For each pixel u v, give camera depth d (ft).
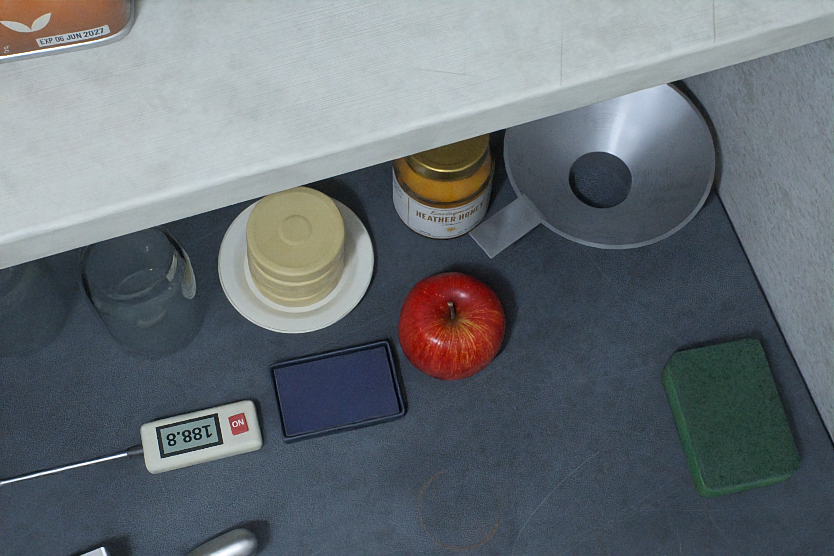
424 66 1.601
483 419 2.815
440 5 1.637
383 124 1.568
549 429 2.808
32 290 2.922
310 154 1.554
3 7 1.496
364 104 1.579
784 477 2.702
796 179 2.638
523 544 2.709
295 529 2.715
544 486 2.758
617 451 2.791
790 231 2.738
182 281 2.935
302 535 2.711
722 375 2.751
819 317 2.719
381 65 1.601
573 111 2.955
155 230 2.984
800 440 2.806
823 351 2.748
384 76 1.595
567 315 2.914
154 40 1.611
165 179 1.535
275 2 1.636
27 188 1.528
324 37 1.616
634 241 2.765
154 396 2.826
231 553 2.575
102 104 1.574
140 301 2.914
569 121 2.958
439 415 2.818
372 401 2.794
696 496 2.754
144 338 2.879
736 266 2.967
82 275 2.938
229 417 2.748
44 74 1.590
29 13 1.517
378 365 2.827
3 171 1.536
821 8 1.643
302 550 2.698
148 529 2.711
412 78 1.594
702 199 2.799
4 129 1.559
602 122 2.973
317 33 1.618
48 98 1.577
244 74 1.593
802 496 2.757
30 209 1.517
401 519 2.726
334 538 2.709
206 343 2.877
